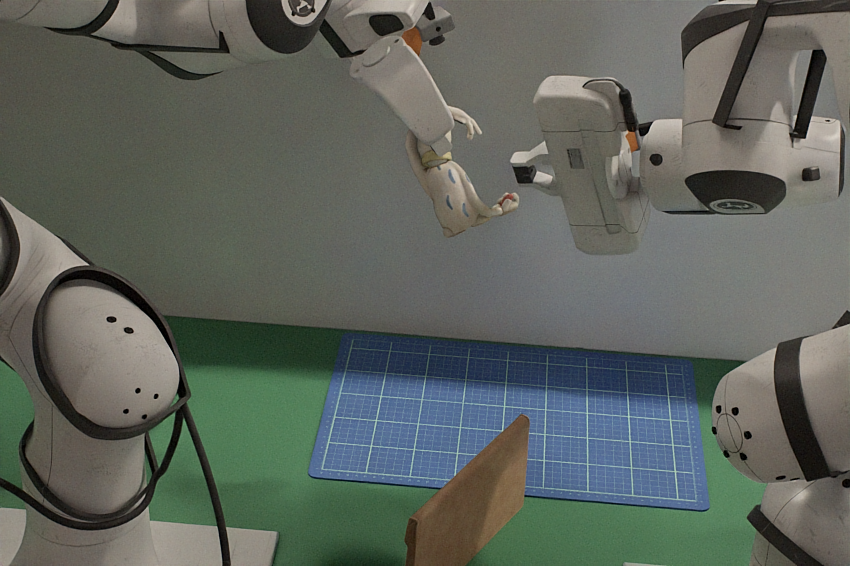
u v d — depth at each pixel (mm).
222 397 1778
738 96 1254
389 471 1663
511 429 1535
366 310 1900
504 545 1566
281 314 1915
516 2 1669
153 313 1240
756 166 1250
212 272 1891
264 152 1796
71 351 1169
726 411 1171
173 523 1559
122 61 1750
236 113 1772
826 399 1128
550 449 1709
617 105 1380
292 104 1759
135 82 1763
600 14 1668
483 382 1820
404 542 1565
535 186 1477
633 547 1571
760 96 1254
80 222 1870
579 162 1425
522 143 1759
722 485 1668
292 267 1876
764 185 1259
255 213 1841
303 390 1796
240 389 1793
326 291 1890
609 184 1414
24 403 1752
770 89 1257
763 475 1166
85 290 1217
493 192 1796
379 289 1882
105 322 1181
